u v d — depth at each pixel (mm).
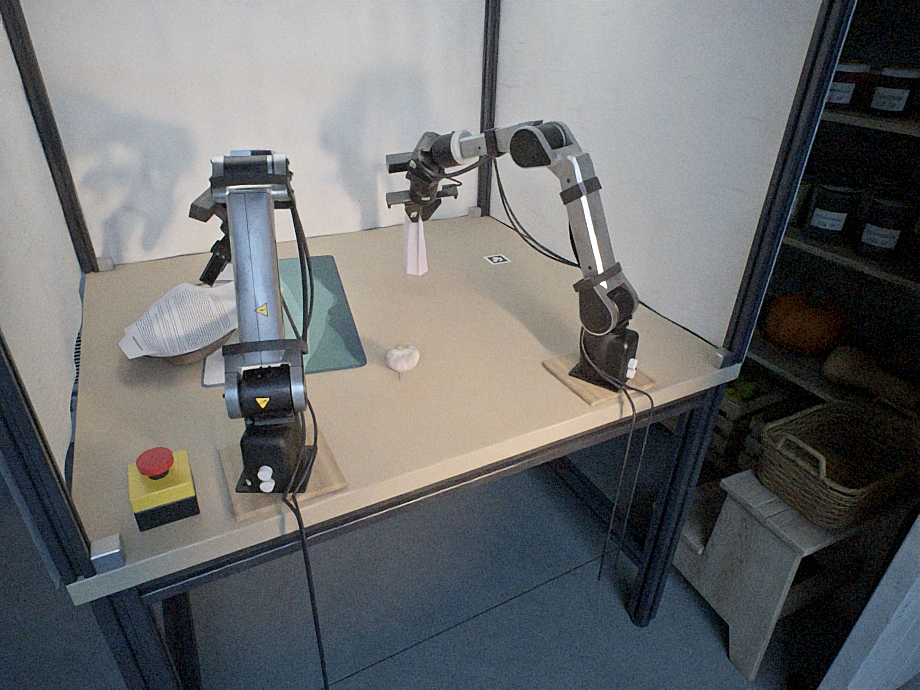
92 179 1297
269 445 715
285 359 724
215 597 1499
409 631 1432
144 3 1197
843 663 1084
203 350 1015
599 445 2058
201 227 1445
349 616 1463
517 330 1164
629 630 1449
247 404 707
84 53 1187
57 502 589
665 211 1175
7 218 795
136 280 1320
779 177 914
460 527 1720
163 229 1408
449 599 1512
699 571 1426
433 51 1515
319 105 1444
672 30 1067
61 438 810
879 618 1003
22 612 1447
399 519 1741
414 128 1584
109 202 1330
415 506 856
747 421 1836
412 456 834
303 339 778
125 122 1274
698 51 1030
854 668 1066
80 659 1349
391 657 1374
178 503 709
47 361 817
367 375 1011
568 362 1046
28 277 837
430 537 1685
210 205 990
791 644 1427
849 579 1426
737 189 1019
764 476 1264
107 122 1257
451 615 1472
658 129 1146
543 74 1421
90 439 847
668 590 1552
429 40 1499
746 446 1773
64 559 621
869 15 1563
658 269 1223
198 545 694
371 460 825
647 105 1154
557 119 1409
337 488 772
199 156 1369
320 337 1113
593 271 927
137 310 1196
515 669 1357
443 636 1423
